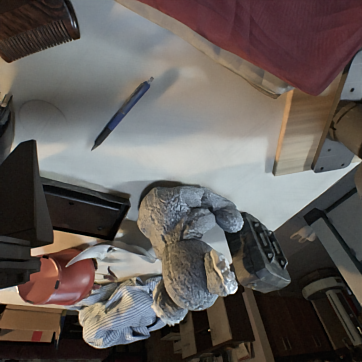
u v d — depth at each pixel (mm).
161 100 285
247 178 400
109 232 425
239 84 282
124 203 372
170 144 332
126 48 239
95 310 608
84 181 361
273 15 156
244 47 162
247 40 159
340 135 302
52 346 2402
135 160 344
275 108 311
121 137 314
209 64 261
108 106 281
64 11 202
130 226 456
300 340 2599
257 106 305
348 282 1402
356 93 283
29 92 257
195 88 279
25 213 142
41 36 213
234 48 163
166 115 300
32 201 145
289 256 2350
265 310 2666
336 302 2438
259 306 2664
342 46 172
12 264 112
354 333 2195
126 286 586
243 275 379
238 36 156
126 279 623
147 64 253
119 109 286
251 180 405
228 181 399
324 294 2710
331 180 432
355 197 1603
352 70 261
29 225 139
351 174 1554
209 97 289
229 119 315
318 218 1716
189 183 391
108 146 322
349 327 2248
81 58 240
